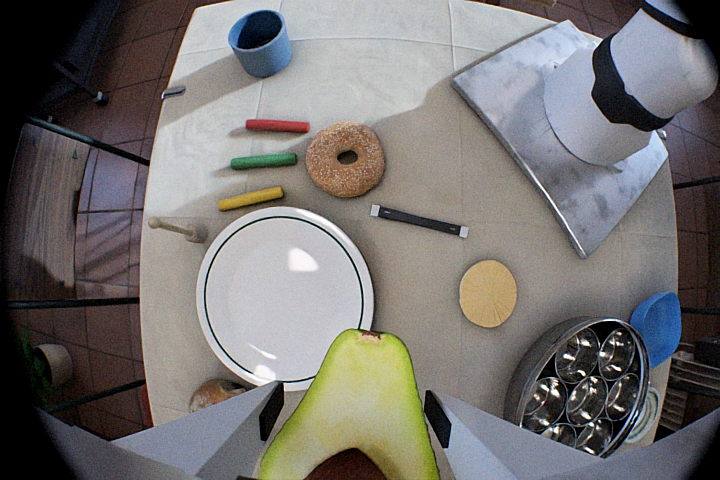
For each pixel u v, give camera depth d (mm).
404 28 402
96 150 1088
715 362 769
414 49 400
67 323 1032
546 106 385
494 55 391
